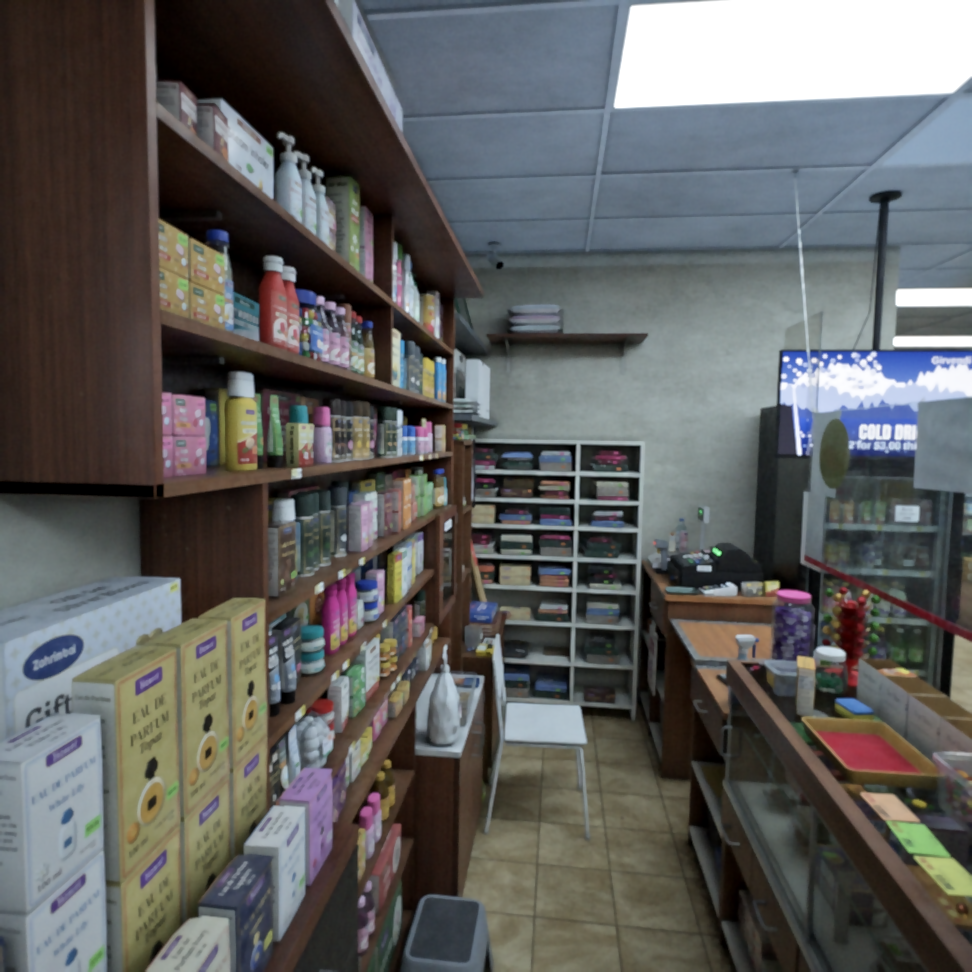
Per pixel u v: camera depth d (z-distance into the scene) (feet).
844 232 12.423
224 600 3.502
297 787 3.024
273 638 3.924
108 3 2.396
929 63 6.861
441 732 7.433
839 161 9.345
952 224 11.869
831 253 13.367
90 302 2.491
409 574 7.209
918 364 10.553
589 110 7.960
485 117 8.175
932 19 6.152
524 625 14.702
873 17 6.138
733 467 13.915
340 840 3.280
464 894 8.301
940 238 12.700
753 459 13.853
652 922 7.871
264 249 4.206
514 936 7.614
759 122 8.228
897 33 6.370
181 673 2.307
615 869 8.833
